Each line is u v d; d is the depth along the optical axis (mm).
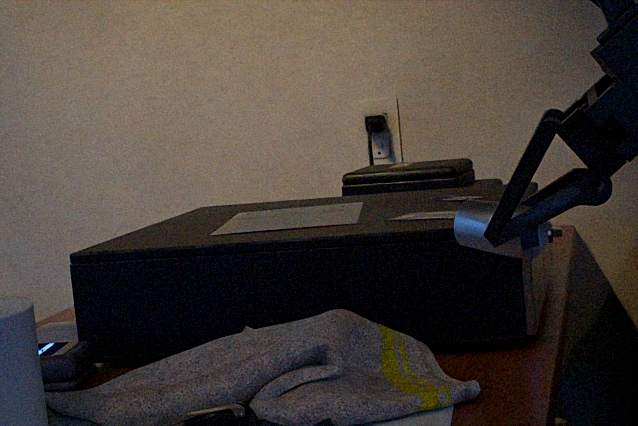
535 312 1095
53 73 2108
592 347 1957
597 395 1962
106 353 1179
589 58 1913
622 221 1927
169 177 2081
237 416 850
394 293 1113
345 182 1636
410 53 1973
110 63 2083
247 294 1142
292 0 2006
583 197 676
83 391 993
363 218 1247
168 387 929
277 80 2024
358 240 1115
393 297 1113
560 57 1923
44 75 2112
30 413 880
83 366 1118
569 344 1964
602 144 668
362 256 1115
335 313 987
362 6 1982
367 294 1118
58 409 945
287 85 2022
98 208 2114
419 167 1615
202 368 990
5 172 2145
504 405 915
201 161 2066
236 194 2058
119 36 2075
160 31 2059
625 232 1928
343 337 960
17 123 2131
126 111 2086
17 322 872
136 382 1001
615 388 1955
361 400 893
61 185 2125
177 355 1026
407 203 1360
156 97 2072
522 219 699
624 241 1929
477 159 1967
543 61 1929
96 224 2118
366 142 1999
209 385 926
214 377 934
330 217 1280
